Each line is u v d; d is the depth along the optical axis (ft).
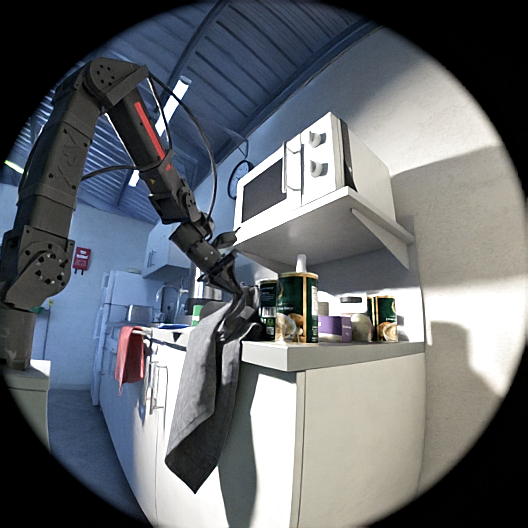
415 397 1.968
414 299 2.406
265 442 1.189
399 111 2.875
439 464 1.858
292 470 1.020
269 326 1.572
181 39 6.187
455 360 2.020
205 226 1.779
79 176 0.877
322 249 2.888
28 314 0.682
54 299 8.884
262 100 7.530
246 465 1.265
